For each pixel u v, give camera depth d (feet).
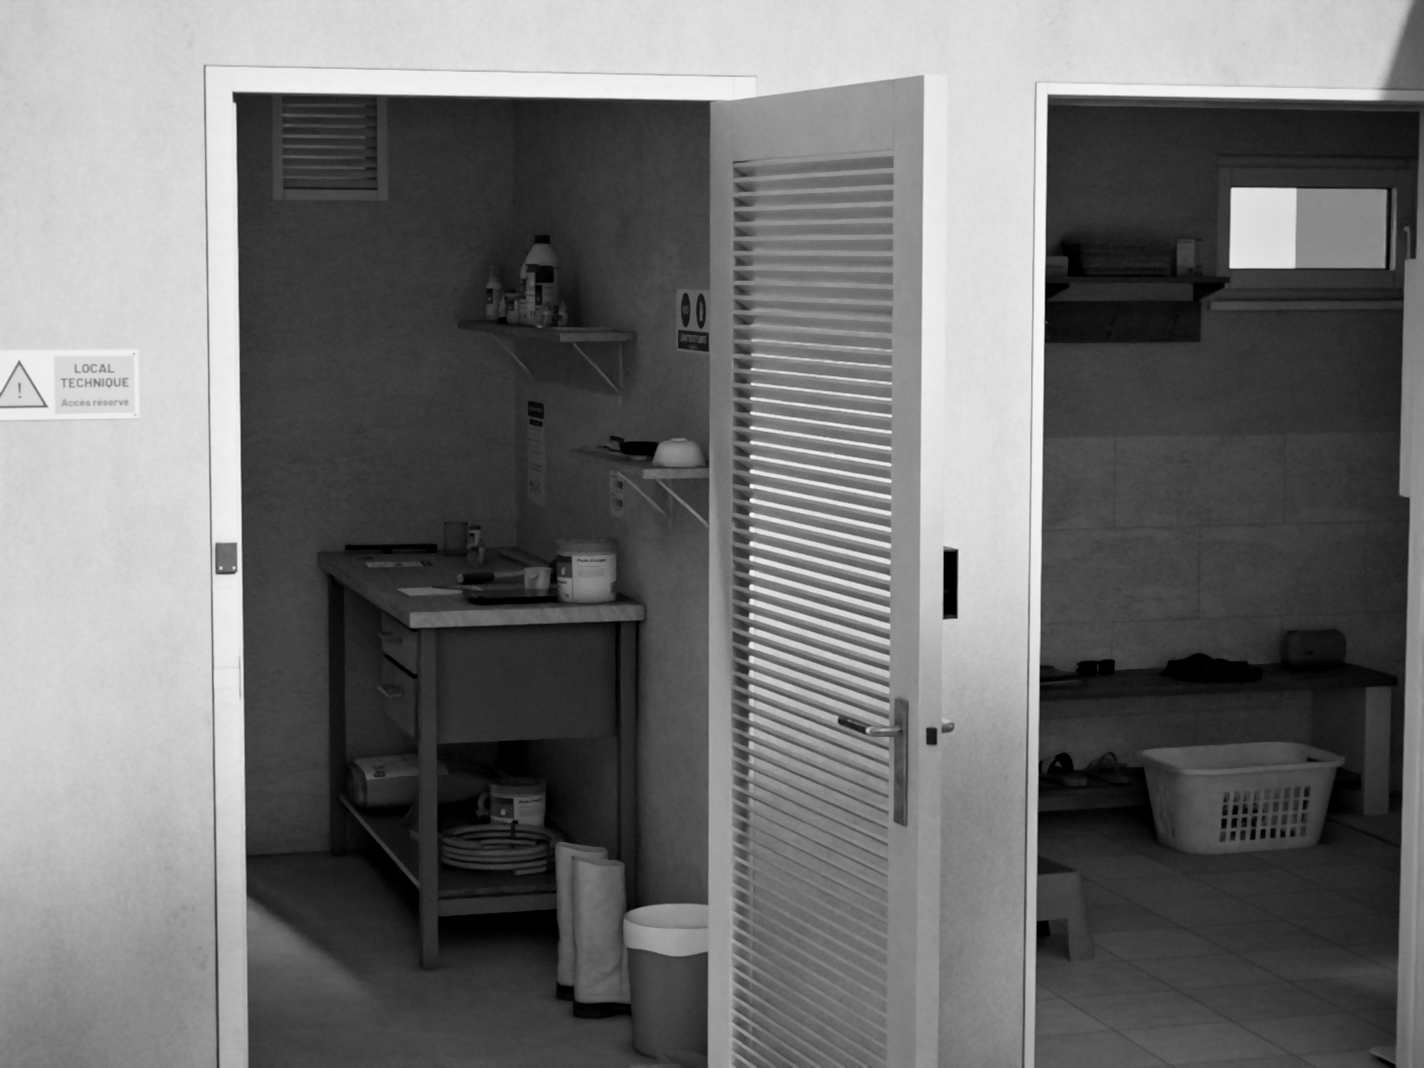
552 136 26.775
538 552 27.747
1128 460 30.456
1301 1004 22.703
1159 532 30.631
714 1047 17.700
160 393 16.585
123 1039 16.862
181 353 16.598
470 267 28.326
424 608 23.630
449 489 28.469
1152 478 30.552
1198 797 28.185
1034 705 18.273
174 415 16.618
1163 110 30.229
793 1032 16.752
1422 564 19.460
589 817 26.036
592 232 25.408
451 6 16.851
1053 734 30.498
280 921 25.439
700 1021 21.062
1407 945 19.757
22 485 16.415
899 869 15.110
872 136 15.131
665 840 23.563
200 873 16.900
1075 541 30.370
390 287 28.124
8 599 16.451
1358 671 30.526
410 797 27.084
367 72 16.717
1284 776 28.401
